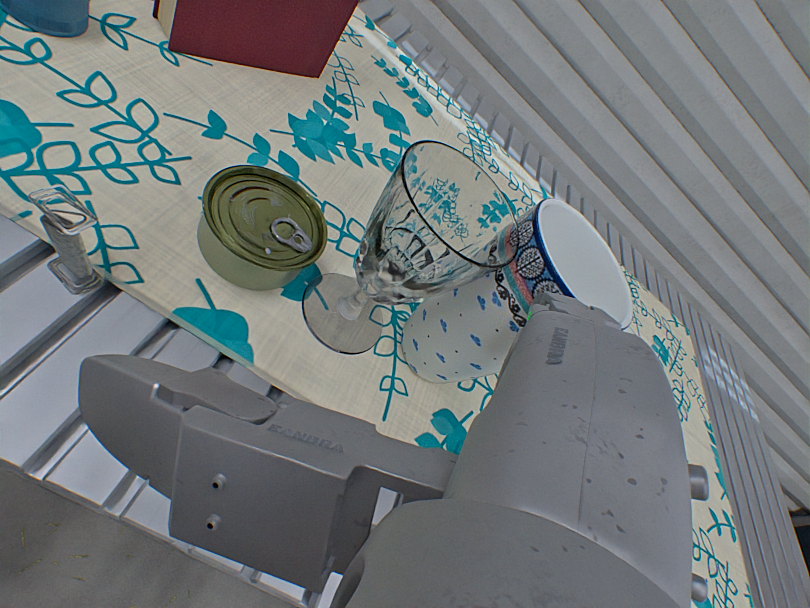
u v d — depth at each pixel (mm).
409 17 768
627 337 103
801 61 649
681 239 885
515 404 75
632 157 811
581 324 106
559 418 71
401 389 312
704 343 773
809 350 971
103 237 237
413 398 315
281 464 75
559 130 820
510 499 58
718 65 684
